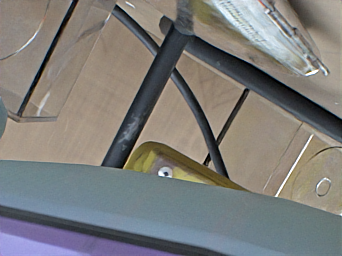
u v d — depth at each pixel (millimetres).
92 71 550
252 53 191
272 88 383
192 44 370
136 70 561
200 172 288
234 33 174
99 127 569
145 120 313
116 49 549
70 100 553
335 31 197
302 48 188
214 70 558
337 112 377
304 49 186
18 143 552
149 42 440
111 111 568
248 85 383
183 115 590
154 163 281
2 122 145
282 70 204
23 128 549
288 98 386
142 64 561
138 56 557
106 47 546
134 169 313
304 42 183
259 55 191
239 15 161
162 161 281
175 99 582
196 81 582
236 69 378
